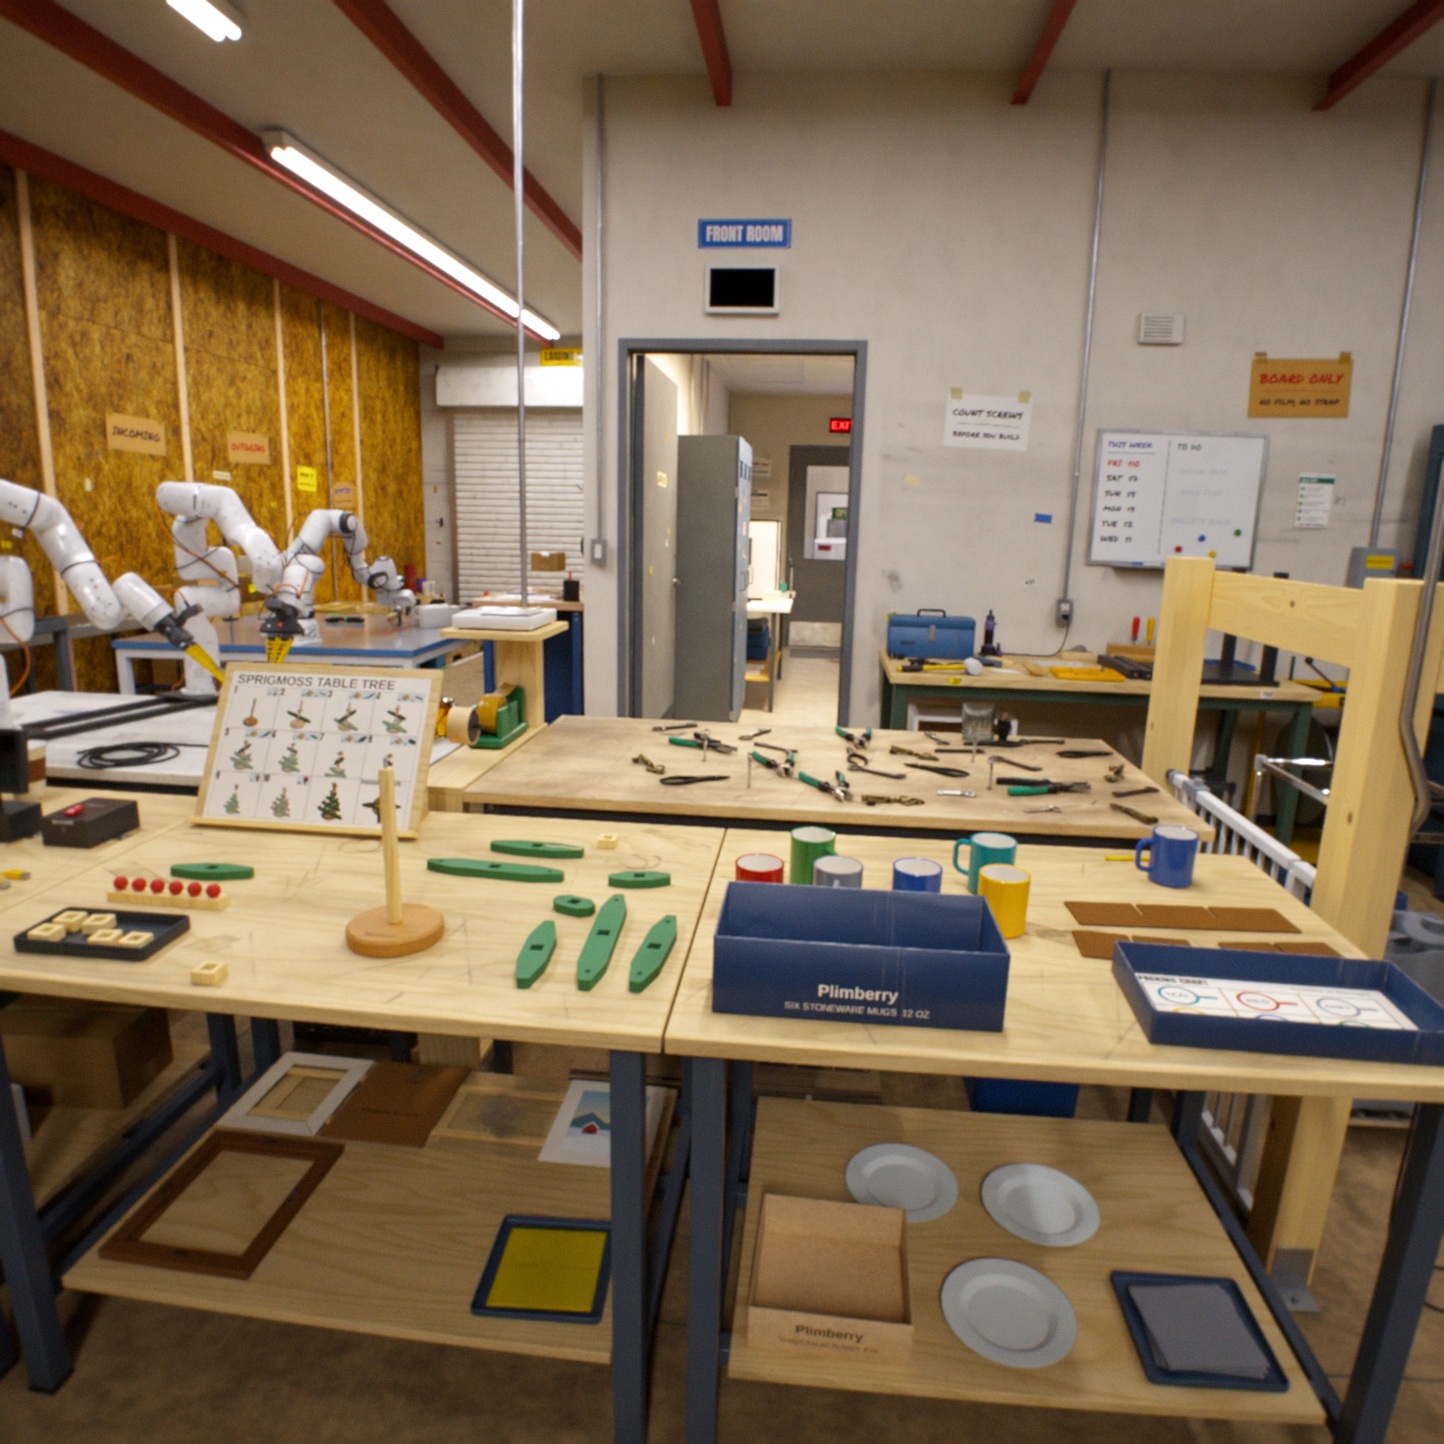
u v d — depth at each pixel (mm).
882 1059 1058
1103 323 3786
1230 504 3874
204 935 1293
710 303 3882
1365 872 1465
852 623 4143
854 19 3279
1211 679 3401
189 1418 1337
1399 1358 1111
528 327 8690
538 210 5131
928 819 1796
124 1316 1509
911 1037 1089
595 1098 1847
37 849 1591
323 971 1205
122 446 5566
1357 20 3085
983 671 3580
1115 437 3865
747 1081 1850
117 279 5432
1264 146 3582
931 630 3834
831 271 3850
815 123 3734
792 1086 2035
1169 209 3669
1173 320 3729
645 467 4272
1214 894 1536
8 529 4779
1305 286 3676
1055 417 3884
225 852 1610
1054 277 3768
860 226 3801
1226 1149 1910
